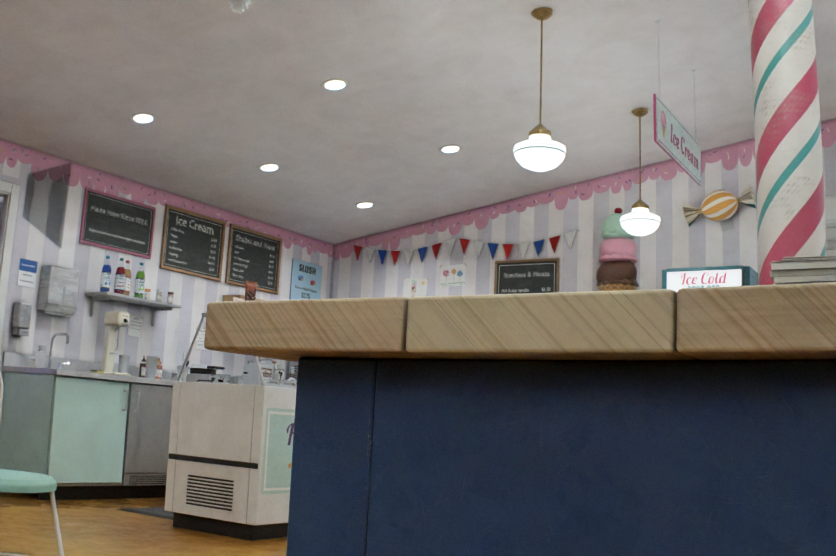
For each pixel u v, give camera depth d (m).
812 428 0.480
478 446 0.587
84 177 7.147
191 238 8.137
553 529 0.550
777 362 0.497
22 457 6.136
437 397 0.609
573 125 7.182
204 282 8.262
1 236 6.493
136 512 5.796
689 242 7.902
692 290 0.482
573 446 0.553
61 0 4.799
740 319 0.465
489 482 0.579
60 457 6.068
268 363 8.962
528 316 0.532
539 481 0.561
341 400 0.650
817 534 0.468
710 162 7.916
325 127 6.851
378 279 9.586
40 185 6.782
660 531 0.515
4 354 6.418
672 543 0.510
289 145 7.134
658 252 8.040
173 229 7.954
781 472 0.485
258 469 4.992
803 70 2.440
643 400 0.535
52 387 6.076
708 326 0.473
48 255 6.822
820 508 0.470
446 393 0.606
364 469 0.630
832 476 0.470
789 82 2.436
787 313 0.452
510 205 8.912
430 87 6.318
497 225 8.951
